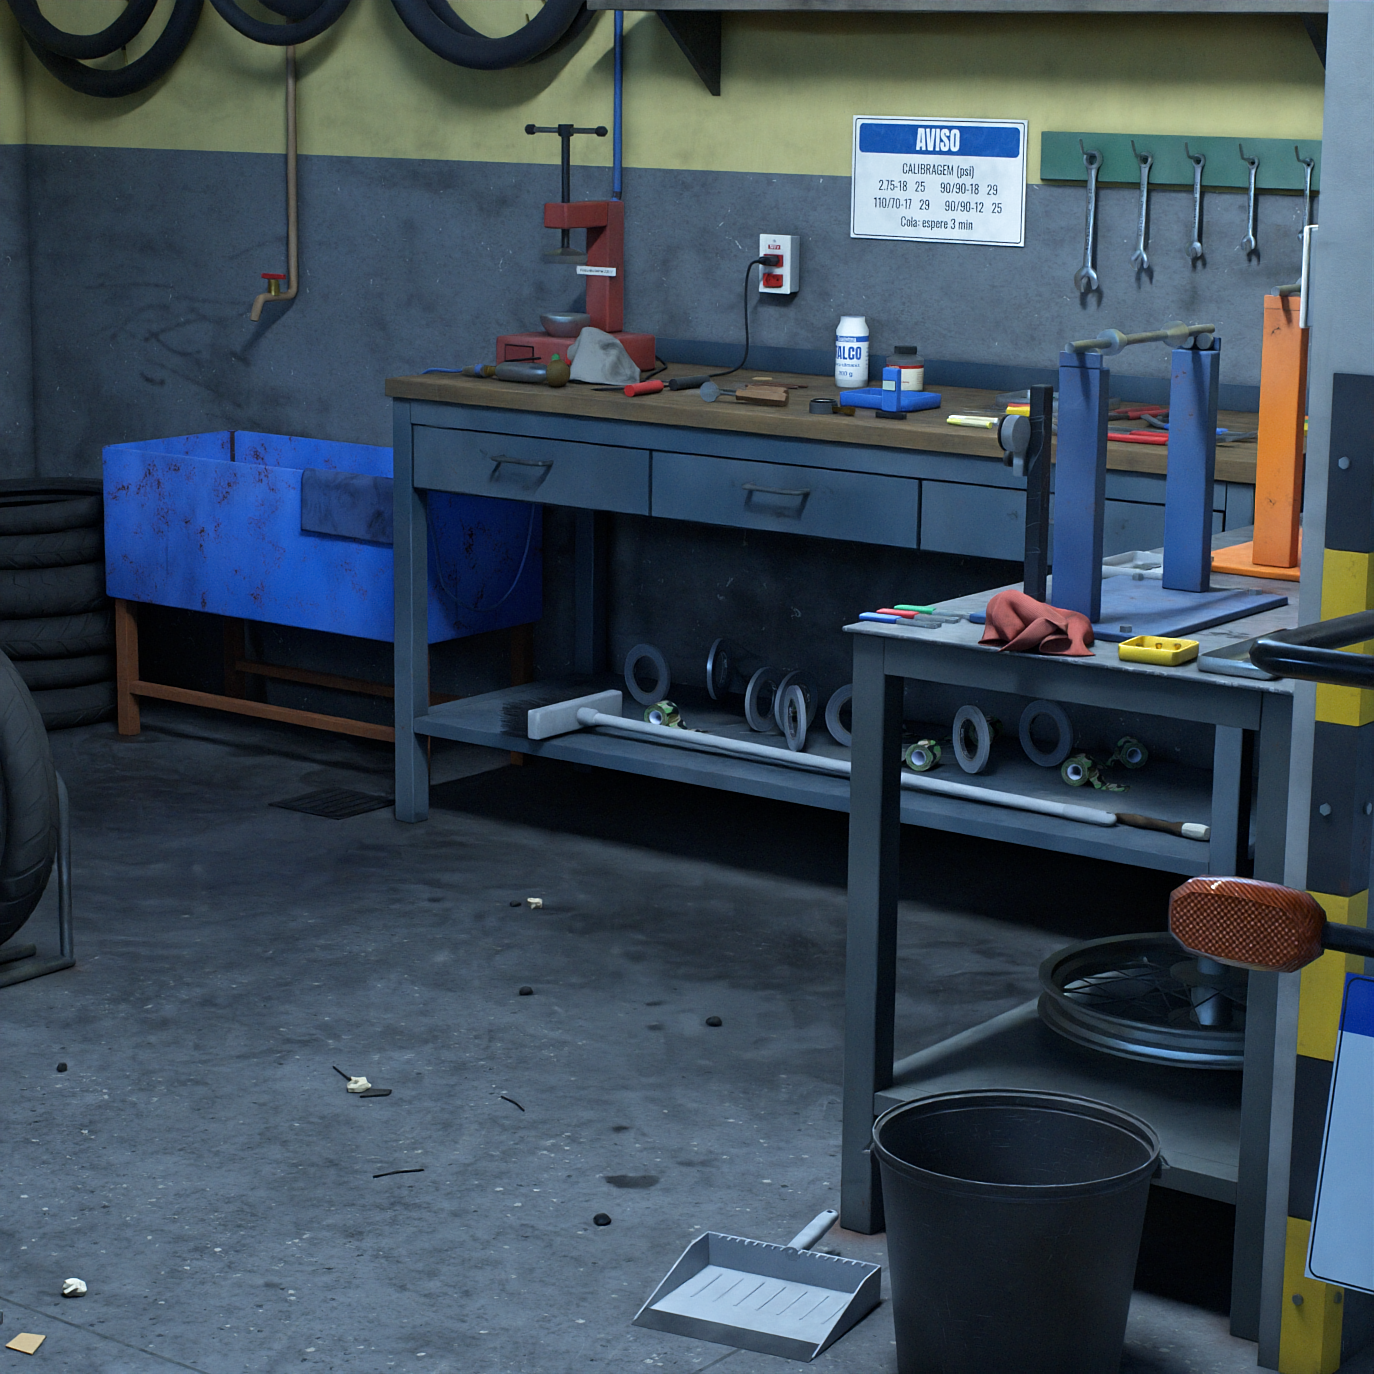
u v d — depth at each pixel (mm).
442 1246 4092
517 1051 4891
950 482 5417
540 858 6054
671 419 5738
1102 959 4495
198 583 6828
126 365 7535
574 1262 4044
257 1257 4046
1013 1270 3537
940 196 6078
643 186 6515
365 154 6966
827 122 6215
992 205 6011
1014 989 5244
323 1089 4701
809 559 6409
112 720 7236
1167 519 4223
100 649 7156
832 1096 4698
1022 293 6008
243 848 6102
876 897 4052
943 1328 3595
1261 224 5683
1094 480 3939
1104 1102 4078
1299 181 5601
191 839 6165
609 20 6500
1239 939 1738
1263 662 1649
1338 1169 1691
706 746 6039
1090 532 3954
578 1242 4112
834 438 5526
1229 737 5157
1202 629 4014
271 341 7231
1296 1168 3668
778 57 6261
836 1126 4567
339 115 6995
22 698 5101
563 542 6796
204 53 7217
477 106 6750
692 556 6590
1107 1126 3768
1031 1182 3828
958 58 6011
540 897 5777
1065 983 4413
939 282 6117
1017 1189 3500
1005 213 5997
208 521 6779
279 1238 4112
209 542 6788
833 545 6367
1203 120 5720
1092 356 3912
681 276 6492
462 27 6639
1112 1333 3622
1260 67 5635
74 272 7595
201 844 6128
